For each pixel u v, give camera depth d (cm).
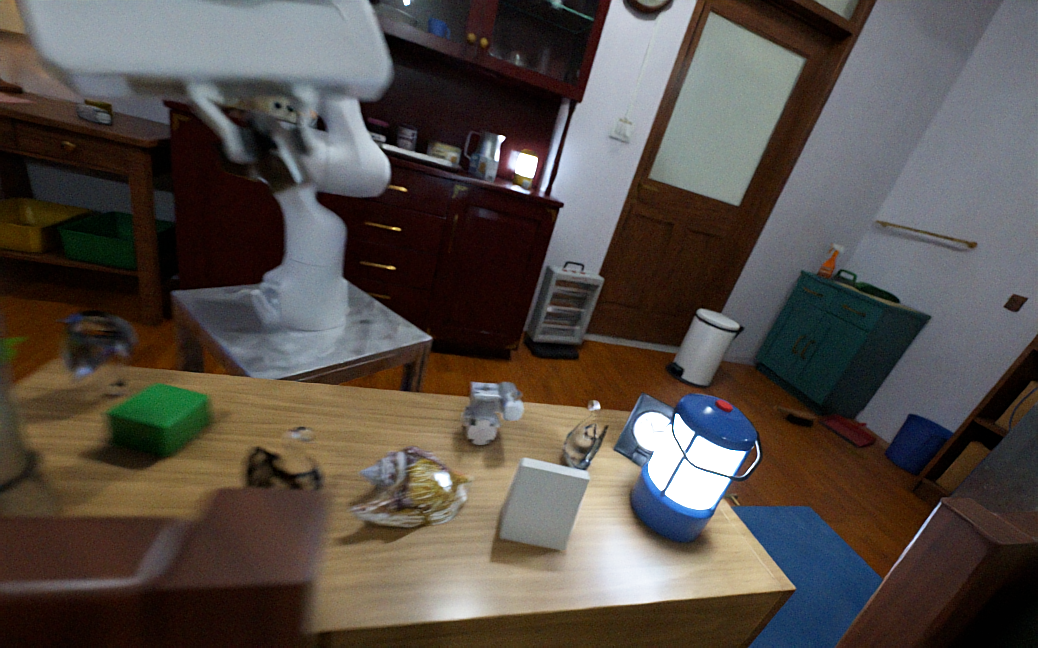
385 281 183.3
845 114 246.2
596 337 286.4
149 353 151.0
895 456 235.8
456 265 188.1
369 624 32.8
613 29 198.4
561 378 219.4
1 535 14.2
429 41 157.2
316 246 81.1
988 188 232.0
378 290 184.4
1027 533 33.4
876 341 247.5
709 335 246.3
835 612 79.7
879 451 245.4
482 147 190.5
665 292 288.5
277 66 28.1
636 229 261.5
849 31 223.6
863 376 260.0
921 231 252.9
